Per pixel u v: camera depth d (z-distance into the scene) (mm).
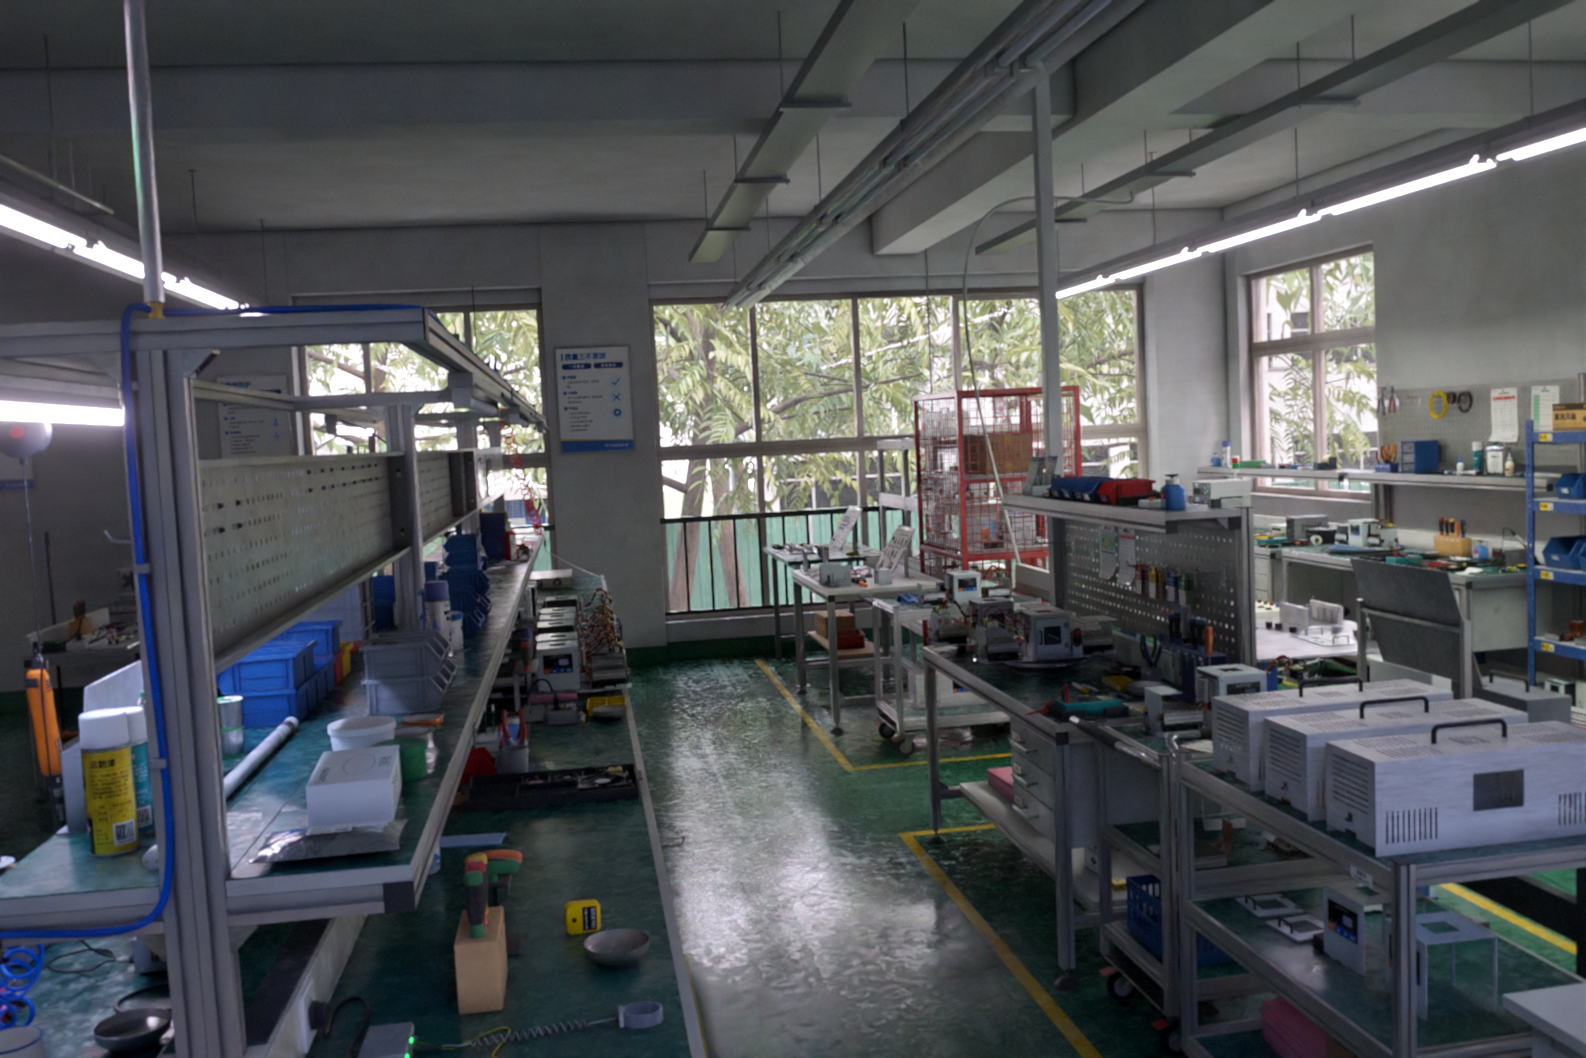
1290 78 6106
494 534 6507
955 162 7815
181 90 5375
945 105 3995
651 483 9896
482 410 2926
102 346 1659
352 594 3548
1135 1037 3608
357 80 5478
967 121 4158
